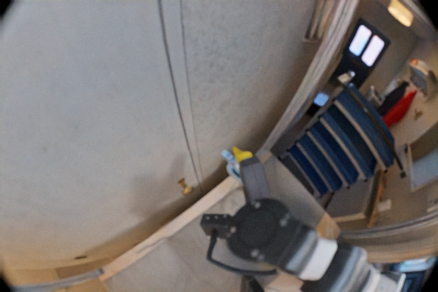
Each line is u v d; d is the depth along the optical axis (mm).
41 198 93
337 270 56
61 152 101
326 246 74
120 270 321
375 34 890
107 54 82
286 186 520
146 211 451
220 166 658
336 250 72
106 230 332
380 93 1496
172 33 108
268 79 318
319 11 207
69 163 118
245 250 86
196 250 400
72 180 135
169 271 352
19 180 52
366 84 1730
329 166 1035
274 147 1653
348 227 726
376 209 504
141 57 109
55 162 98
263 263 77
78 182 147
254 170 177
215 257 390
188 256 387
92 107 106
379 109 1200
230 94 265
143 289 298
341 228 801
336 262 63
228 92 256
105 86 103
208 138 350
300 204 483
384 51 932
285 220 87
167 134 231
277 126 435
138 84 130
